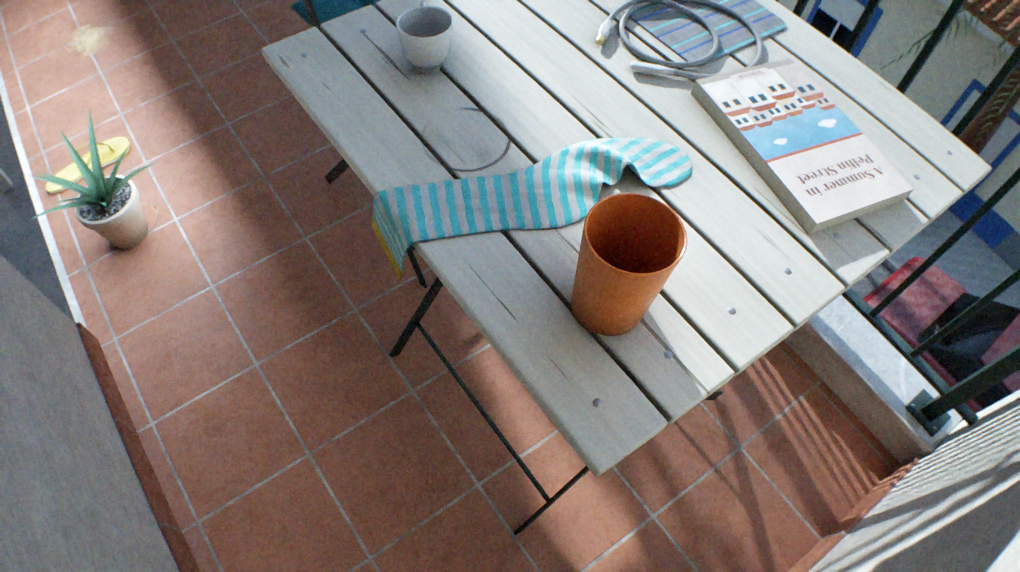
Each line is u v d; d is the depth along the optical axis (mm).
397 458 1176
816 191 545
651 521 1132
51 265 1365
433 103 608
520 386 1252
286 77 624
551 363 476
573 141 587
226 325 1303
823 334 1200
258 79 1670
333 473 1160
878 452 1201
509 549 1103
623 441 448
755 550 1109
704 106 613
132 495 991
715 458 1191
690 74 630
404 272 1376
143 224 1381
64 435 857
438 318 1323
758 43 663
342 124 592
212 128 1578
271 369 1257
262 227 1426
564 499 1147
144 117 1599
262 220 1436
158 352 1269
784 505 1149
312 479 1154
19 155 1536
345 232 1424
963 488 782
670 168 571
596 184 546
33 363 886
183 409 1212
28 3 1888
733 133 588
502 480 1161
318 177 1501
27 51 1754
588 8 691
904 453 1167
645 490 1159
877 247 539
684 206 553
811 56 667
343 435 1195
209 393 1229
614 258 492
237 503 1129
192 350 1273
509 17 678
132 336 1286
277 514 1122
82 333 1197
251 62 1705
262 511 1123
